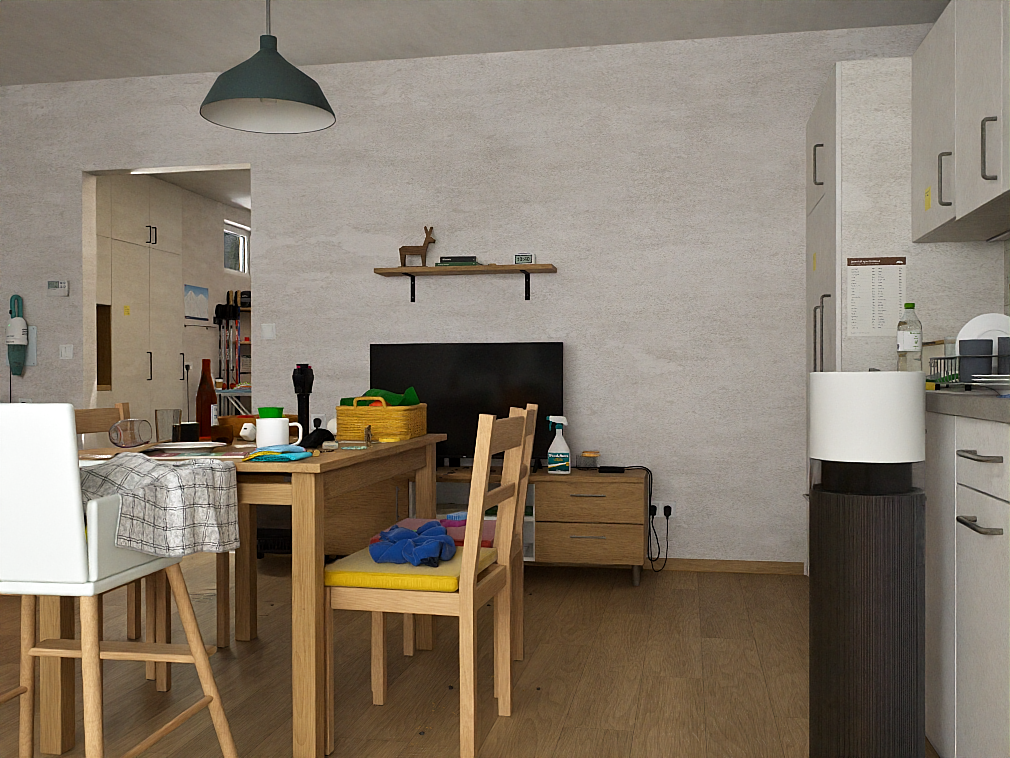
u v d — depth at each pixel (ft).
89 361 17.566
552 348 15.062
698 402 15.325
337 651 10.885
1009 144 8.177
